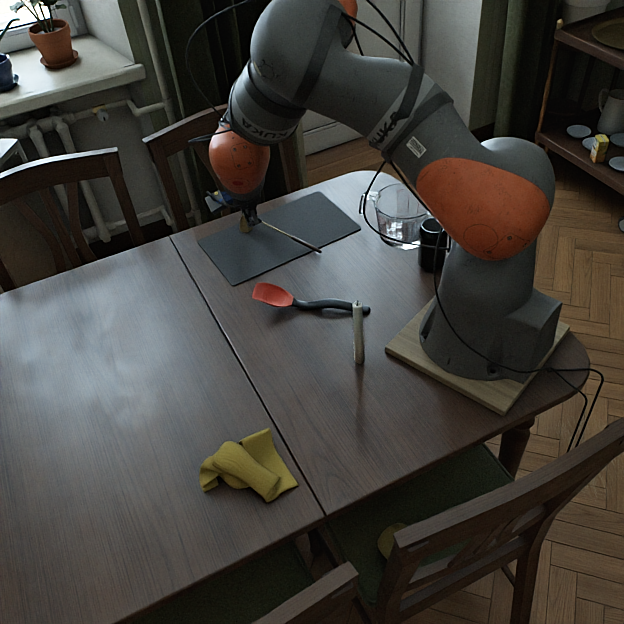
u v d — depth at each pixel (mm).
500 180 970
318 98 987
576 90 3245
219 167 1316
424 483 1421
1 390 1351
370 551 1316
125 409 1289
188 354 1382
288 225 1676
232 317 1453
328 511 1097
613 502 1854
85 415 1286
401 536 860
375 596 1262
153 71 2304
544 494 911
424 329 1325
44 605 1021
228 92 2216
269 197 2712
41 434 1261
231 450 1138
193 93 2268
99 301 1526
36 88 2175
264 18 962
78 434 1254
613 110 2794
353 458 1167
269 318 1441
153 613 1264
